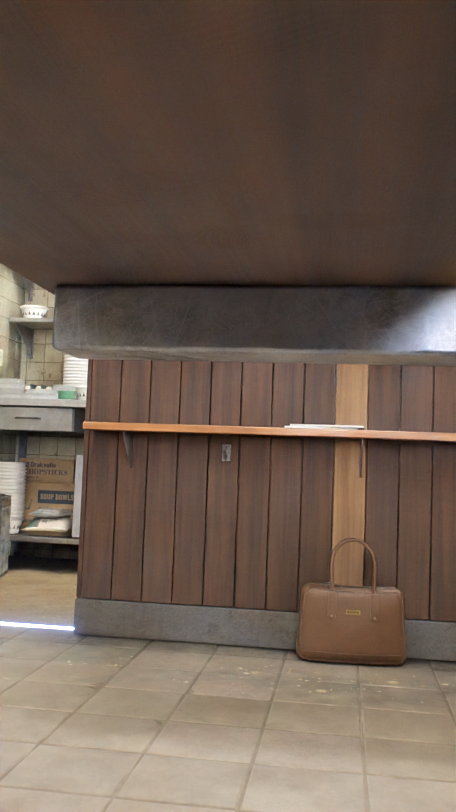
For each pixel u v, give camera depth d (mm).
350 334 288
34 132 164
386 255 248
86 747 1504
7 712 1689
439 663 2262
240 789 1336
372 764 1470
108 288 302
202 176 185
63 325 303
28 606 2879
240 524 2404
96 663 2121
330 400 2395
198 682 1973
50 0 116
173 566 2425
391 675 2109
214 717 1709
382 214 208
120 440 2479
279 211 209
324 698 1877
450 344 282
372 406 2375
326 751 1530
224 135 162
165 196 200
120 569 2447
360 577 2342
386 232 224
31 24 123
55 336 304
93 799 1274
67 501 4056
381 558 2337
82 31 124
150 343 298
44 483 4079
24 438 4313
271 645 2360
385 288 287
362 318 287
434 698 1911
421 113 148
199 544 2417
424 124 153
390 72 133
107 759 1446
